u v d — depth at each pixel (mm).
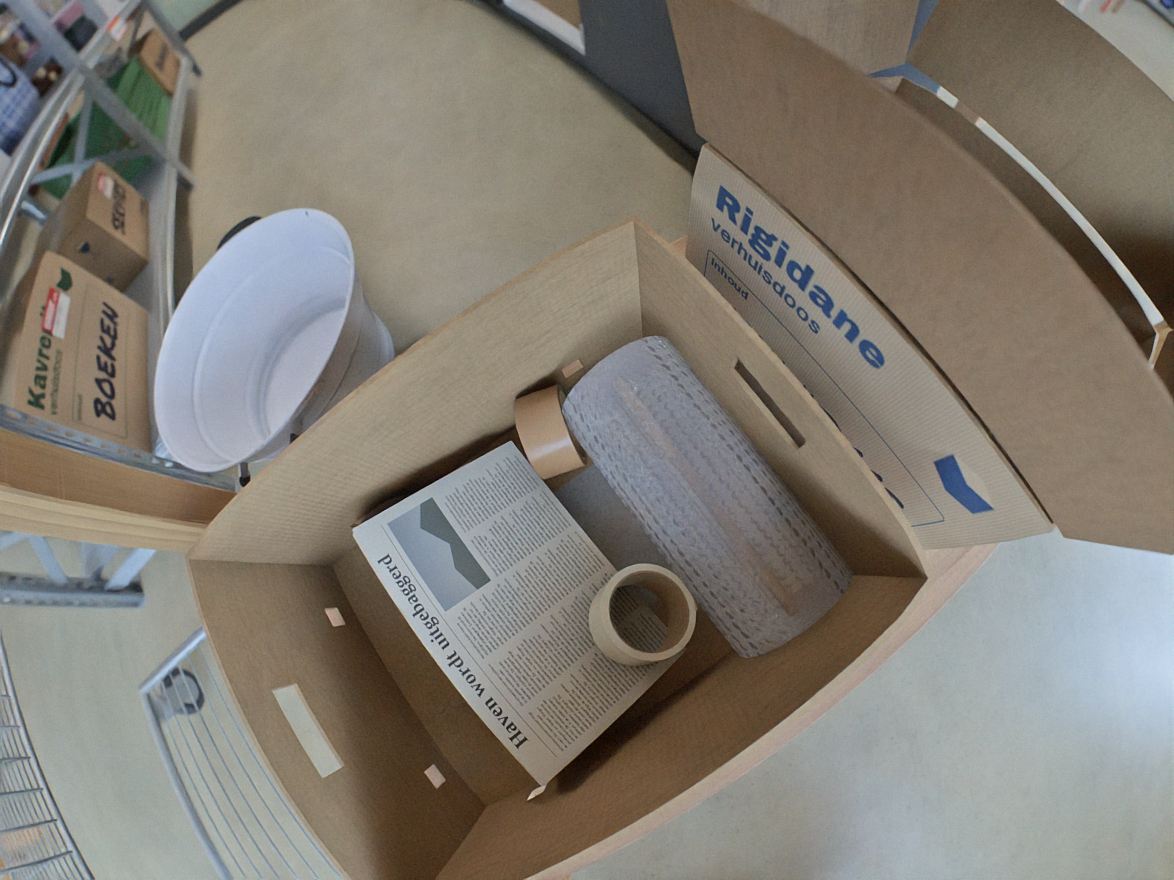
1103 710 594
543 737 356
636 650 387
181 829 476
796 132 213
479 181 847
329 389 537
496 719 350
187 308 529
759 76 195
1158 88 189
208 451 514
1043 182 914
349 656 420
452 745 449
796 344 406
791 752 600
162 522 293
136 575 618
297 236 596
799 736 606
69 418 372
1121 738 575
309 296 706
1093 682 611
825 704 476
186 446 484
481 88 937
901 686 624
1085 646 630
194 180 899
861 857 548
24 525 153
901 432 350
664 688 475
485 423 488
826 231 273
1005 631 642
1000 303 174
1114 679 609
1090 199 299
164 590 617
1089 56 221
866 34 305
